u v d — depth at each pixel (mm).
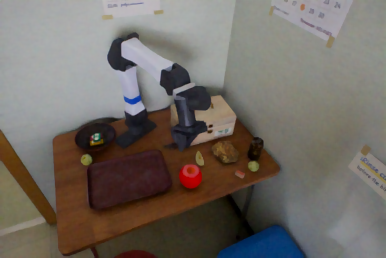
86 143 1070
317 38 756
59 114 1082
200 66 1230
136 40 822
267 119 1084
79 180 944
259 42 1006
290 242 1075
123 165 998
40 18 831
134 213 856
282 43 893
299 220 1054
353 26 649
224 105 1132
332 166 824
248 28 1048
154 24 1002
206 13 1064
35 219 1538
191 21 1059
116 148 1071
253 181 975
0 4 766
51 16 840
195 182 889
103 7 887
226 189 943
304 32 794
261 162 1048
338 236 876
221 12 1090
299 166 971
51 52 911
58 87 1005
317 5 726
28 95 976
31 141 1110
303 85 852
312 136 872
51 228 1504
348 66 688
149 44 1047
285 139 1008
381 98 629
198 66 1225
